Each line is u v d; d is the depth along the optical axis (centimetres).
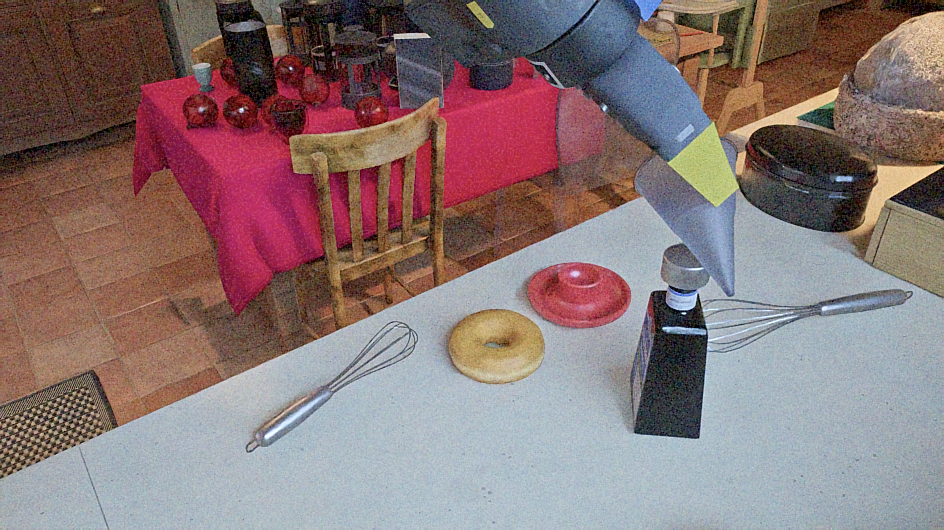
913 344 75.7
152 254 267.2
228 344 221.1
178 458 65.7
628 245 94.0
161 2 351.0
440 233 182.8
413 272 251.3
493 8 33.3
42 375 211.7
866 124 112.8
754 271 88.0
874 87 111.4
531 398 70.8
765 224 97.4
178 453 66.2
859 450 64.0
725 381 71.9
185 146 171.9
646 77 35.5
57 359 217.7
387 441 66.7
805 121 126.5
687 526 58.0
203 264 260.3
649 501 60.1
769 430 66.3
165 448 66.8
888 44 109.7
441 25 37.1
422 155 175.2
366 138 151.9
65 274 257.6
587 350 76.6
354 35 172.8
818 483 61.1
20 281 255.3
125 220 289.7
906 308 80.9
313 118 175.1
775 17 409.1
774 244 93.1
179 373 210.6
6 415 197.4
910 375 71.8
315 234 167.4
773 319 80.0
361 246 172.5
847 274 86.9
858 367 73.0
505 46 35.7
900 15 505.5
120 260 264.4
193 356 216.9
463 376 73.8
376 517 59.6
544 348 74.0
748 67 262.2
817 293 83.8
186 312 235.8
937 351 74.7
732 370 73.3
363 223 174.2
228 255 154.0
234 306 163.0
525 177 199.3
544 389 71.8
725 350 75.9
